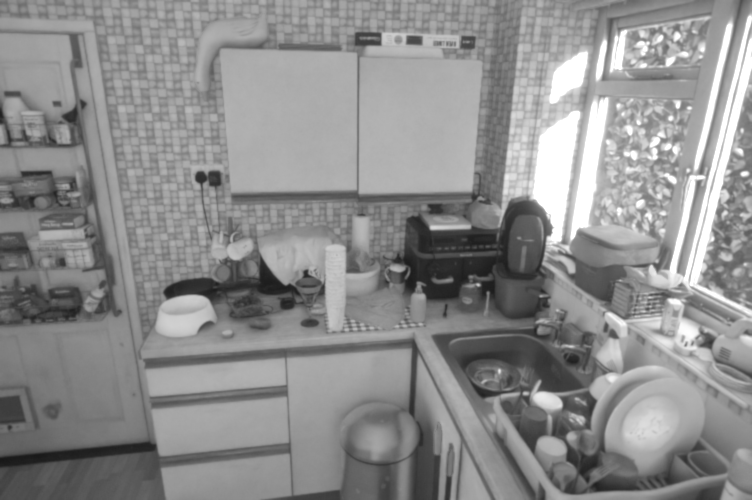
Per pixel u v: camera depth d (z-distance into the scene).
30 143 1.859
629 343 1.531
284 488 2.046
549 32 1.945
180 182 2.129
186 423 1.864
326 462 2.041
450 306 2.101
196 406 1.848
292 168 1.879
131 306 2.254
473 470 1.355
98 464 2.384
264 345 1.793
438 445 1.405
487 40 2.163
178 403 1.831
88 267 2.044
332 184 1.927
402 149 1.931
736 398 1.162
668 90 1.613
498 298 2.053
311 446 2.001
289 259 2.097
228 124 1.787
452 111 1.917
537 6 1.909
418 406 1.944
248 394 1.880
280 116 1.810
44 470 2.342
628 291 1.512
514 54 1.986
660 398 1.134
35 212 2.069
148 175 2.096
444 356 1.704
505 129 2.096
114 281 2.213
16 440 2.386
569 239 2.222
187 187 2.141
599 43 1.955
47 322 2.095
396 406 1.814
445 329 1.901
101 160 2.045
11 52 1.866
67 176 2.014
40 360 2.278
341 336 1.839
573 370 1.635
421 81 1.859
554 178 2.122
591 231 1.728
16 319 2.081
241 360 1.811
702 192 1.532
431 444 1.775
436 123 1.921
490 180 2.273
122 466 2.374
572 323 1.841
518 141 2.079
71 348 2.289
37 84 1.918
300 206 2.257
